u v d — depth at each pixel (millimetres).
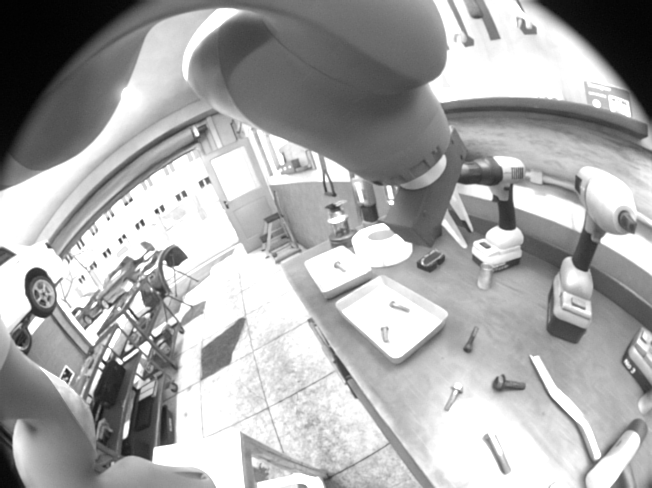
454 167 176
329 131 100
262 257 3383
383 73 51
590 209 119
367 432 1046
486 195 471
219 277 3376
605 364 160
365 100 76
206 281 3471
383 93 70
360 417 1125
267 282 2649
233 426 1254
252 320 2125
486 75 218
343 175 1117
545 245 353
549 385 198
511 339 280
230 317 2298
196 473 354
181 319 2703
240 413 1327
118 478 165
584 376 174
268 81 60
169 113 2154
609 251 200
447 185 179
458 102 280
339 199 1330
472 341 298
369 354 353
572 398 167
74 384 670
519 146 295
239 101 74
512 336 283
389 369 321
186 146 2924
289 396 1354
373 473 865
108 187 2240
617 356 150
